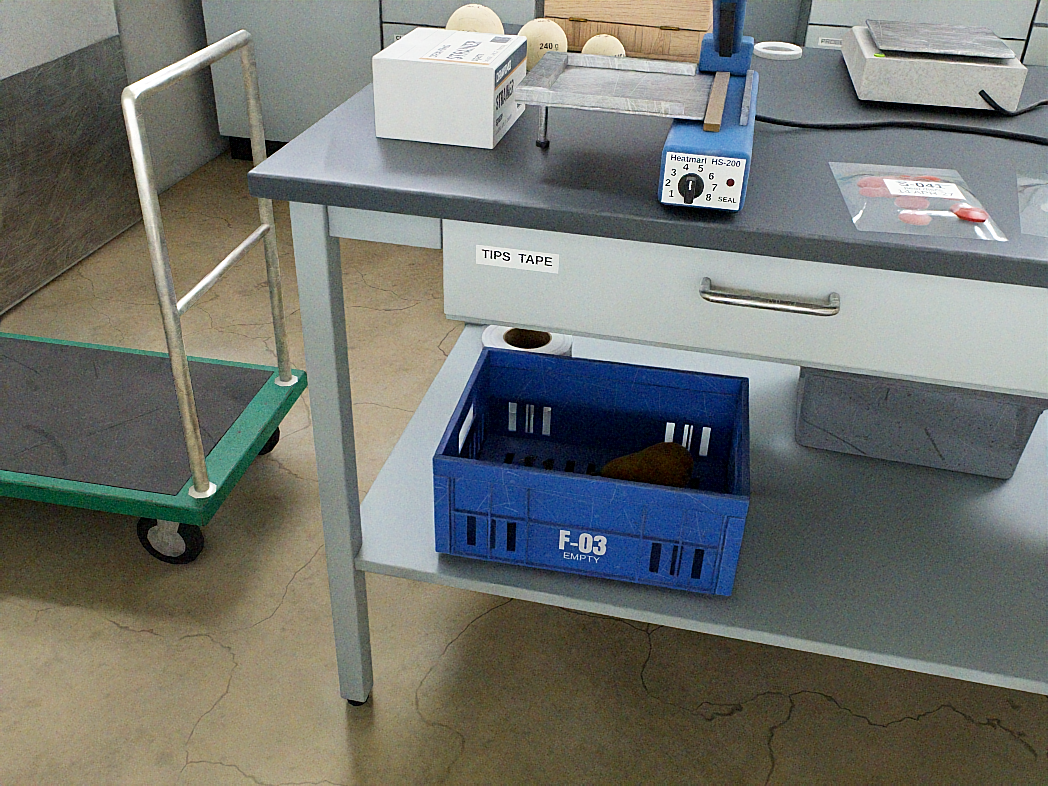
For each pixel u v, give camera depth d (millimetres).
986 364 989
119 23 2788
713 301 978
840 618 1272
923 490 1507
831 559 1368
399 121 1121
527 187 1015
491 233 1036
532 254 1038
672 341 1055
